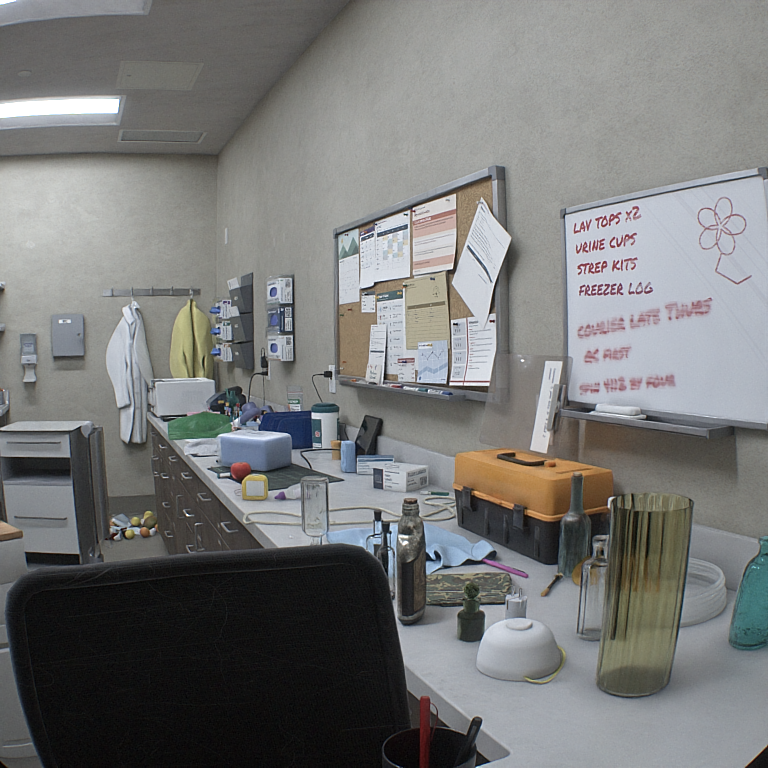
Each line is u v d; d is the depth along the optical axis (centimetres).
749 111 104.3
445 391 200.7
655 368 131.1
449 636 103.1
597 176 145.9
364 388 270.6
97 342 504.7
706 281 117.7
